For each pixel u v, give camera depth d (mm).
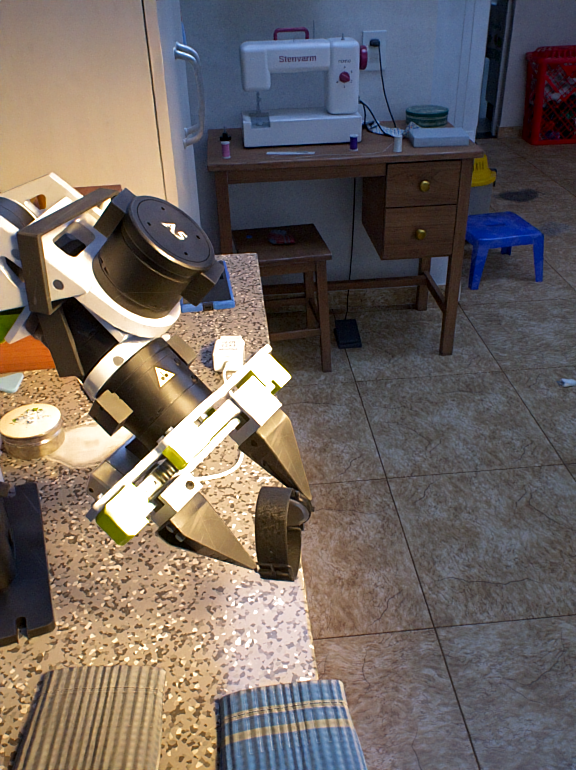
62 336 425
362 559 1816
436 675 1531
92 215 446
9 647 539
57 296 396
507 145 5109
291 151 2274
